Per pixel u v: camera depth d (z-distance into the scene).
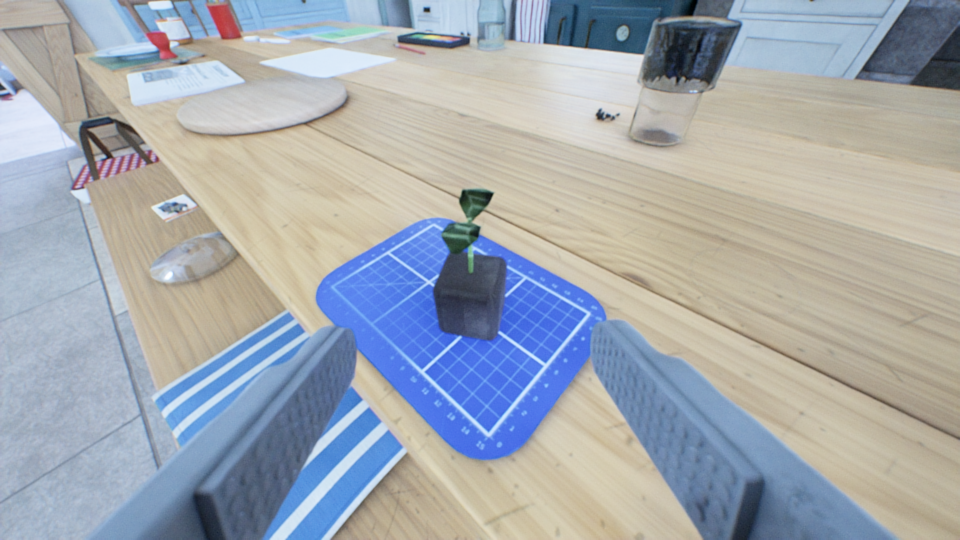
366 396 0.181
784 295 0.215
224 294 0.648
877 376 0.173
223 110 0.484
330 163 0.385
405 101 0.552
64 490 0.800
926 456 0.145
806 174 0.328
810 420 0.158
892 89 0.508
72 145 2.481
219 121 0.450
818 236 0.258
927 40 1.365
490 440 0.154
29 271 1.413
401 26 3.561
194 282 0.676
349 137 0.443
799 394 0.167
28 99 3.511
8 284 1.356
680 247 0.254
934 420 0.156
